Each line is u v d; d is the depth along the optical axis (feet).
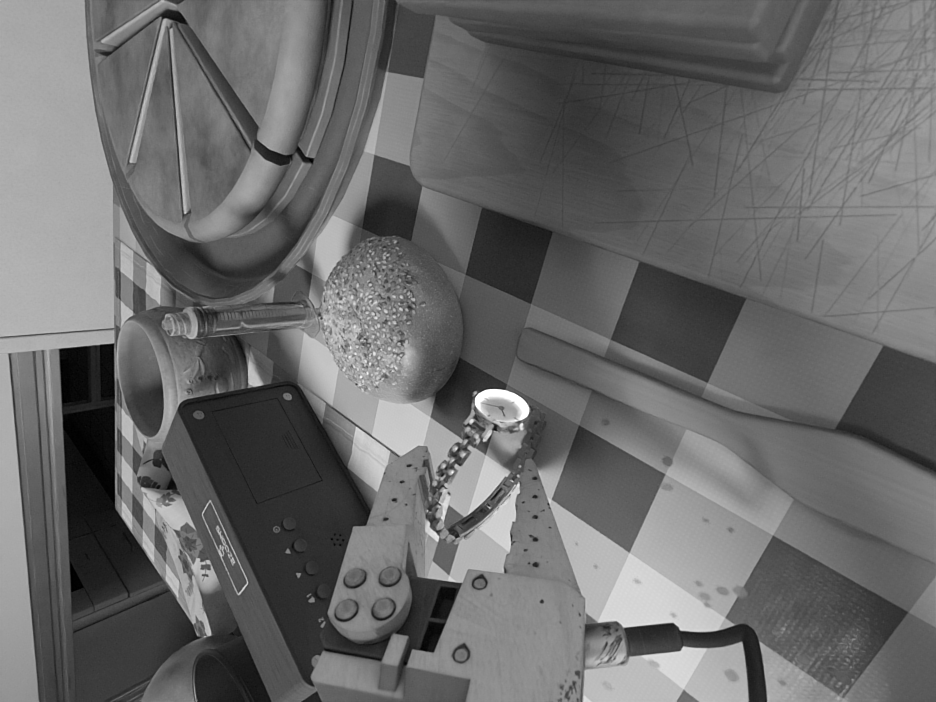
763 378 0.515
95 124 1.788
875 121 0.391
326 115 0.840
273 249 1.021
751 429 0.515
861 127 0.397
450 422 0.794
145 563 8.251
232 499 0.820
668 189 0.491
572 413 0.657
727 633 0.467
